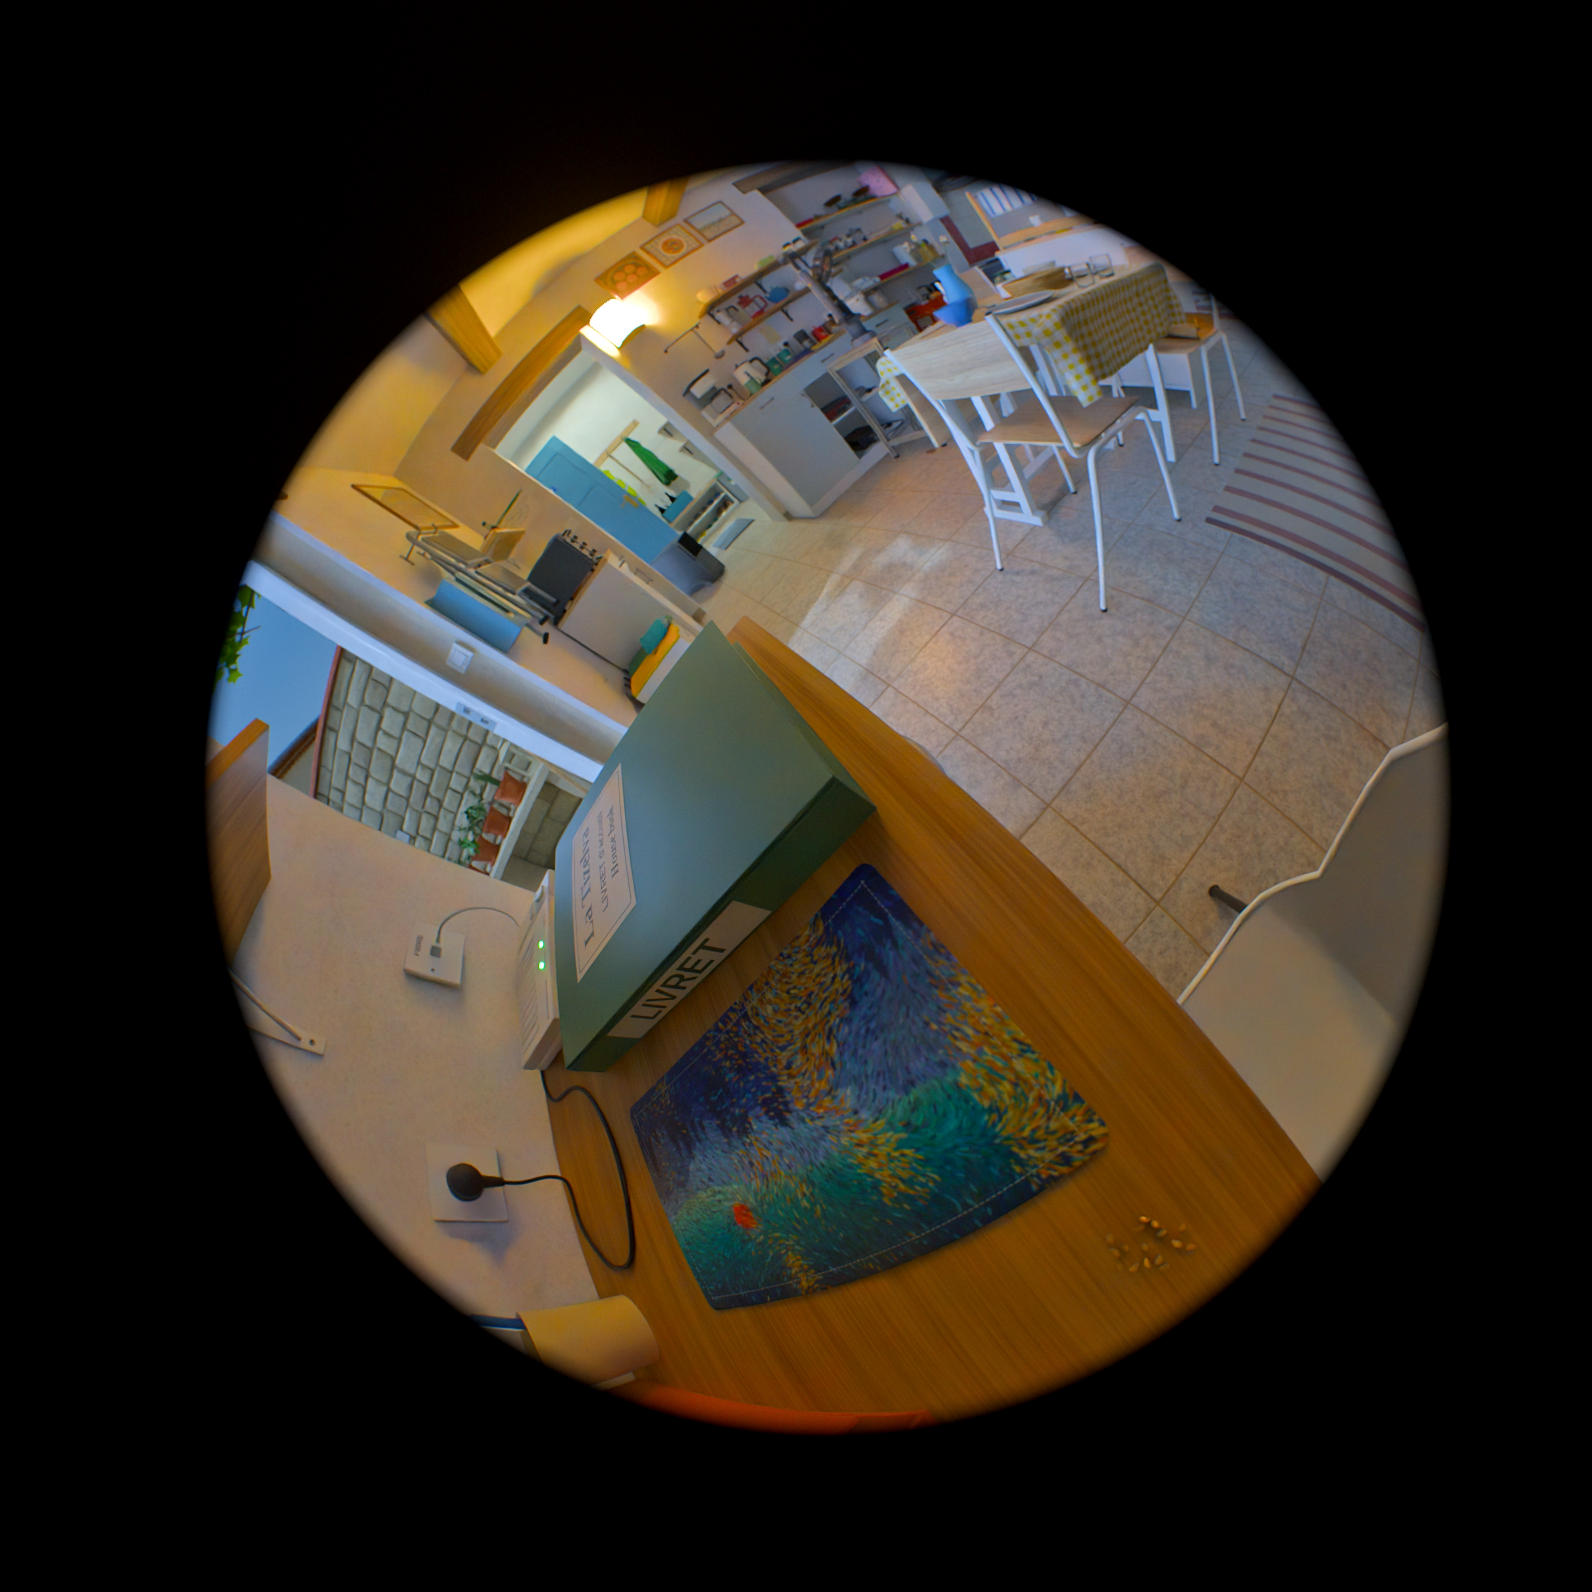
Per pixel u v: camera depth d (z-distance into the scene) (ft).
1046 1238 0.252
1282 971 0.641
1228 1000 0.727
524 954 1.274
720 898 0.635
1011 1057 0.391
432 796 5.364
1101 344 1.405
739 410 5.370
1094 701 2.797
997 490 3.835
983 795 3.159
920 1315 0.257
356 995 0.695
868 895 0.607
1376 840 0.371
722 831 0.695
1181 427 2.744
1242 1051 0.643
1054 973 0.409
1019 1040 0.395
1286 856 1.496
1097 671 2.852
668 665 5.013
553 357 3.778
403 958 0.971
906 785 0.650
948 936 0.513
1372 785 0.335
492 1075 0.977
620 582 5.219
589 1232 0.657
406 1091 0.646
